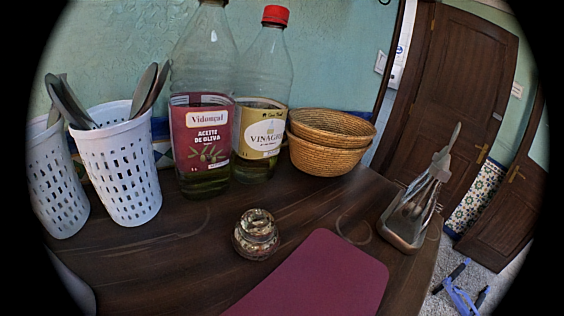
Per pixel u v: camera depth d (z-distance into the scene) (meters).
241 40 0.253
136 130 0.122
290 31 0.299
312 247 0.188
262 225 0.144
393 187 0.349
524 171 0.536
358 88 0.547
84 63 0.109
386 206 0.284
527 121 0.542
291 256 0.172
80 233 0.093
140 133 0.129
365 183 0.345
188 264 0.135
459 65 0.813
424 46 1.000
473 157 0.866
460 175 0.965
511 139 0.721
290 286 0.139
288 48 0.316
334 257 0.178
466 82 0.809
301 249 0.183
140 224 0.148
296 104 0.403
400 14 0.497
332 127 0.402
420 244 0.183
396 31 0.532
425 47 0.996
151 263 0.118
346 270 0.162
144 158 0.141
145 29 0.152
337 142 0.247
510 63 0.470
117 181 0.114
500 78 0.582
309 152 0.259
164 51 0.187
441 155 0.215
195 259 0.143
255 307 0.113
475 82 0.753
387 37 0.530
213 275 0.134
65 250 0.063
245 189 0.263
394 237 0.196
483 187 0.994
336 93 0.481
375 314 0.113
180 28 0.184
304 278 0.149
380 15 0.444
